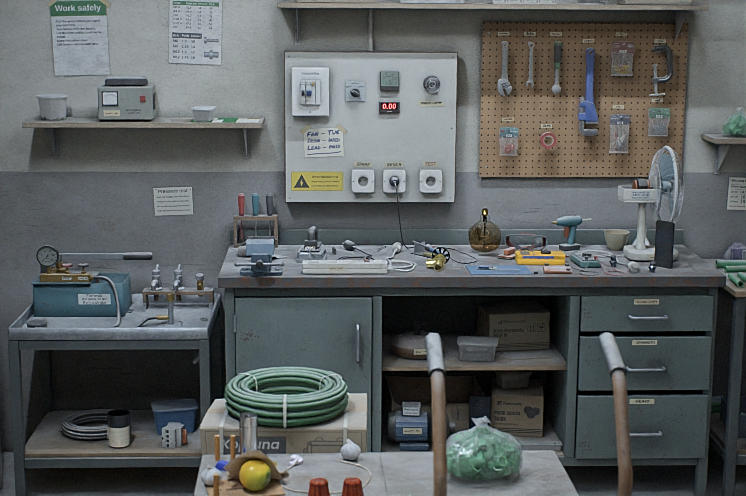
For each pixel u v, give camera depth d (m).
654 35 5.086
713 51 5.131
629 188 4.949
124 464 4.775
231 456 3.353
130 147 5.117
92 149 5.113
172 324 4.856
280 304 4.637
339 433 3.459
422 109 5.021
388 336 5.197
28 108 5.073
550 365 4.809
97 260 5.198
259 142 5.132
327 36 5.063
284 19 5.044
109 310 4.973
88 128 5.096
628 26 5.076
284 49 5.066
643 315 4.696
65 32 5.019
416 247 5.023
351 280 4.618
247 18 5.038
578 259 4.816
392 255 4.940
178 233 5.189
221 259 5.216
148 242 5.192
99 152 5.116
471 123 5.149
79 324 4.869
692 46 5.124
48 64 5.043
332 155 5.041
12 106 5.069
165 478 5.057
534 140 5.148
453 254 5.017
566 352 4.853
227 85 5.085
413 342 4.862
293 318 4.649
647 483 5.038
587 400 4.750
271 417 3.439
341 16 5.050
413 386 5.266
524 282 4.643
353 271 4.650
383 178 5.027
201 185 5.156
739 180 5.231
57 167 5.121
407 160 5.057
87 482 5.011
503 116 5.125
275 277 4.606
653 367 4.735
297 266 4.782
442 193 5.087
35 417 5.313
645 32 5.083
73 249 5.186
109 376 5.292
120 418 4.798
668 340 4.718
